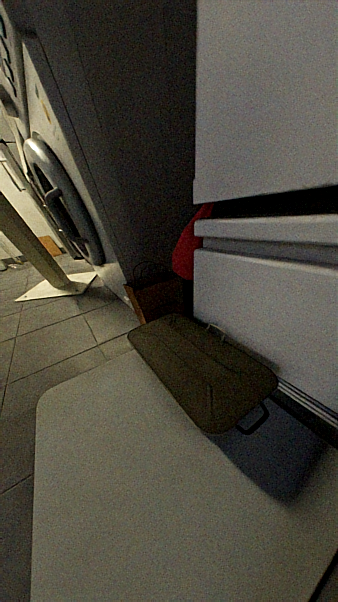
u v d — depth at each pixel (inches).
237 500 9.31
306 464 10.17
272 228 6.97
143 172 13.18
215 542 8.26
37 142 13.56
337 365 8.19
